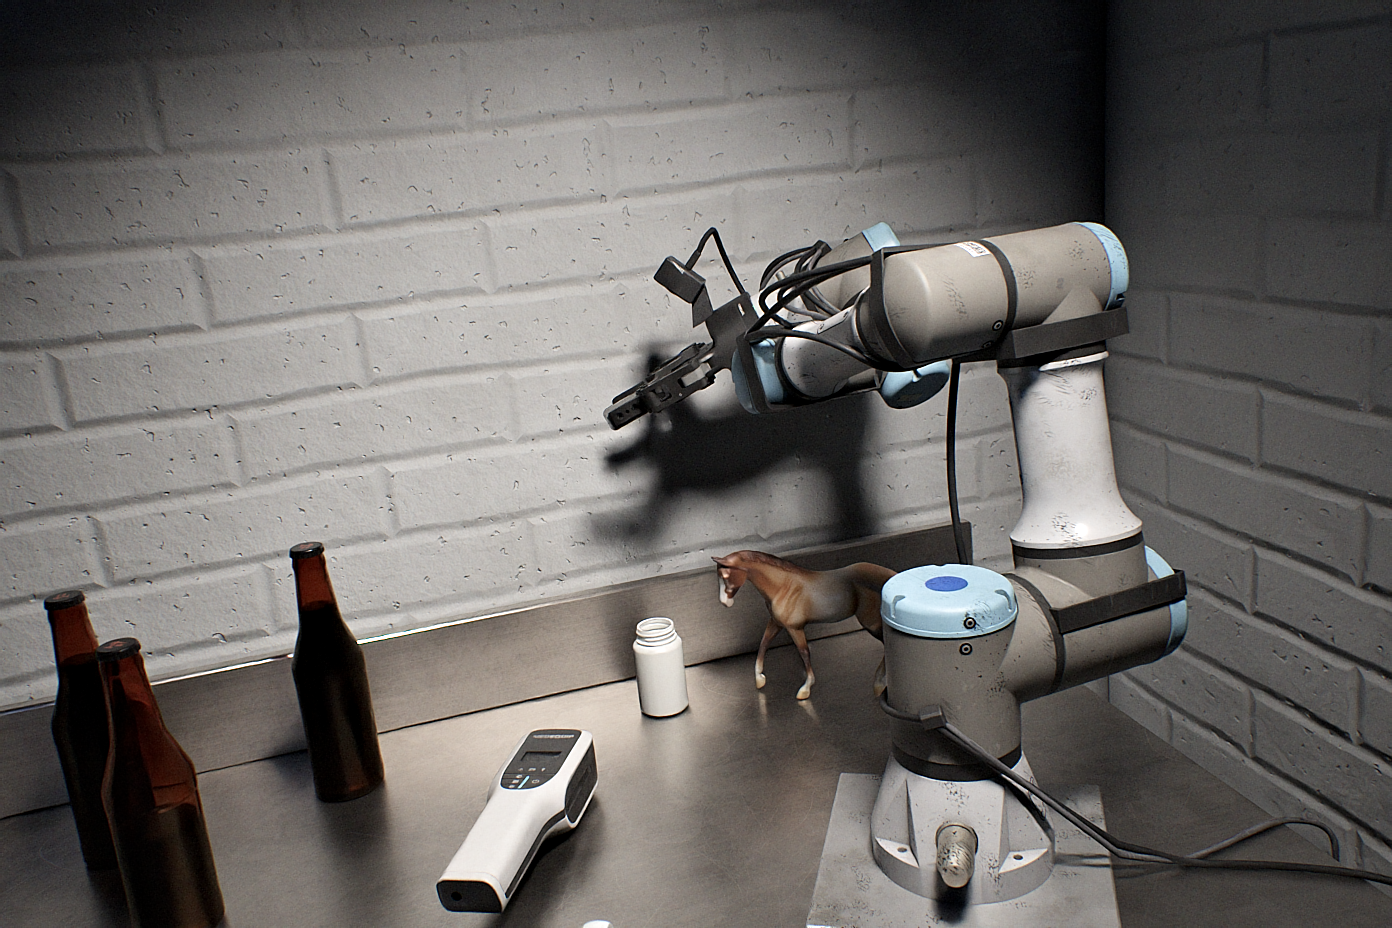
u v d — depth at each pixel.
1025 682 0.838
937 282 0.803
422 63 1.144
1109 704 1.115
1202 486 1.265
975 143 1.302
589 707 1.212
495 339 1.221
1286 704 1.205
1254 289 1.147
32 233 1.098
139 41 1.084
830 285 1.090
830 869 0.897
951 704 0.825
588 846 0.978
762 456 1.326
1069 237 0.854
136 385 1.149
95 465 1.156
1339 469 1.086
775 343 1.012
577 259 1.223
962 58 1.277
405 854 0.998
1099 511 0.865
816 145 1.259
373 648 1.185
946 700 0.825
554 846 0.984
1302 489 1.132
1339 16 1.013
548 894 0.923
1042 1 1.284
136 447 1.161
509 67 1.164
